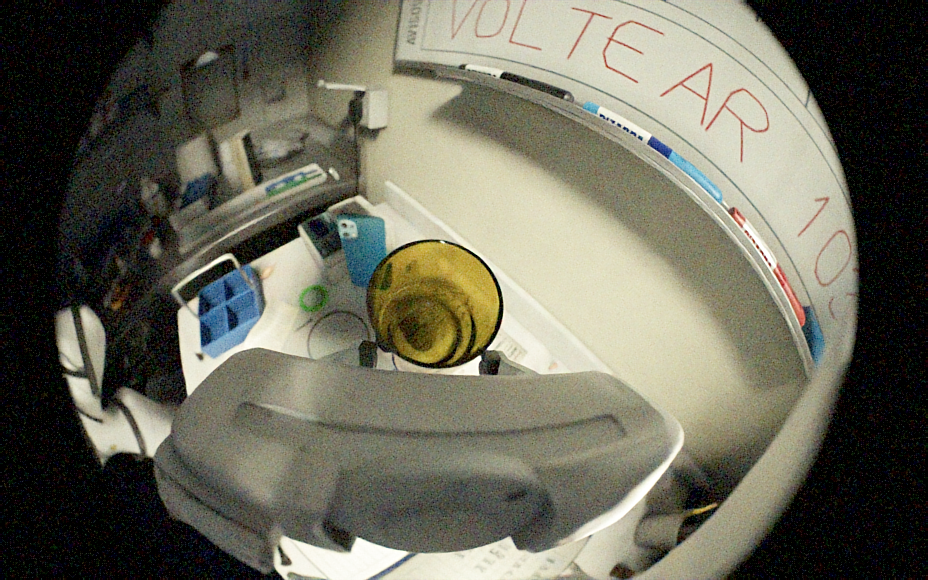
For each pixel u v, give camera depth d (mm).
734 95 54
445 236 461
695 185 102
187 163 383
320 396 71
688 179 105
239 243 443
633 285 245
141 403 103
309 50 524
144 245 244
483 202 369
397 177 514
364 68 391
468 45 212
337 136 606
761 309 109
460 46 219
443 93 304
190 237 365
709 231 146
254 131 623
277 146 605
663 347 236
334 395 73
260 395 60
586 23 113
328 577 109
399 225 532
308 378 79
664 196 173
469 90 272
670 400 245
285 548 120
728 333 153
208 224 404
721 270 147
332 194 578
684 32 52
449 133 342
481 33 190
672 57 81
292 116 721
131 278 231
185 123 349
